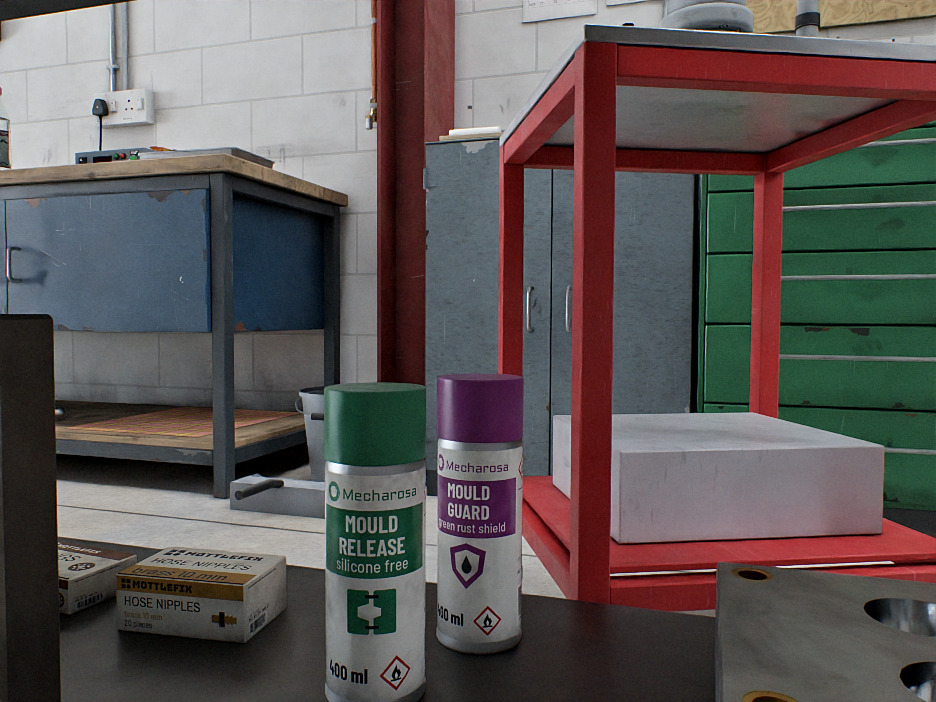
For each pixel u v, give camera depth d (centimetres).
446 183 185.0
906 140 146.0
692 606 72.3
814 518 81.9
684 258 168.3
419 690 47.4
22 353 27.5
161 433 201.7
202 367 265.5
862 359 150.0
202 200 184.4
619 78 69.6
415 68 223.1
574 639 56.5
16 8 78.4
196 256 185.7
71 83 278.3
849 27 197.6
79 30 276.1
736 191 164.5
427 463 189.7
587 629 58.4
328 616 46.9
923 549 78.1
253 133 255.1
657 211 169.8
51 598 28.9
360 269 244.7
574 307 71.5
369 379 245.4
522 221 109.5
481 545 53.5
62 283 199.3
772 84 71.2
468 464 53.4
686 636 57.2
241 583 55.5
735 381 161.1
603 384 69.9
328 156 246.6
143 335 272.9
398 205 226.6
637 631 58.0
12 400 27.1
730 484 80.4
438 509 55.8
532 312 179.7
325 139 246.7
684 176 167.5
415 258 225.6
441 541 55.3
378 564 45.2
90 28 274.5
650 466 79.0
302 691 48.6
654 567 73.1
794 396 157.6
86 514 172.6
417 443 46.4
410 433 45.9
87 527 162.1
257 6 252.5
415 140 224.0
